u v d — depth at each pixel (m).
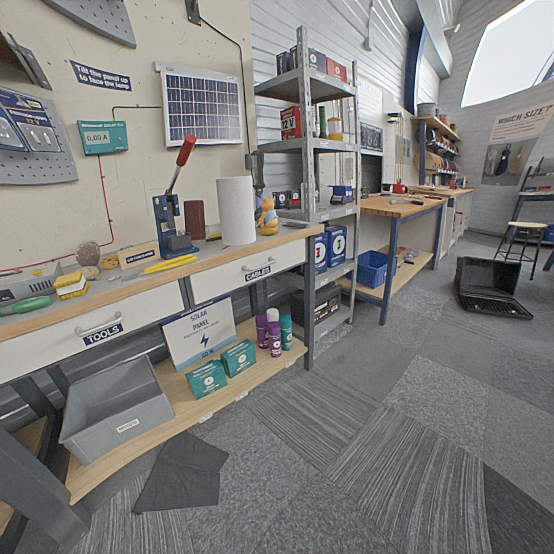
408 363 1.393
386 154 2.455
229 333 1.401
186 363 1.239
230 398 1.055
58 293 0.516
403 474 0.796
